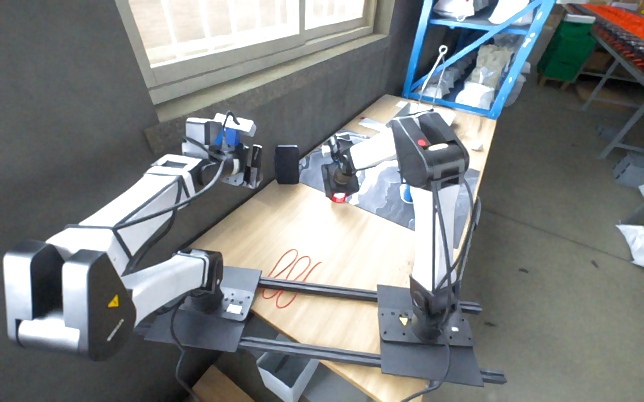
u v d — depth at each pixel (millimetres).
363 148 595
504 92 1532
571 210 2114
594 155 2800
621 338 1368
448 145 436
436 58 2893
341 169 677
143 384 861
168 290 420
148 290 370
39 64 400
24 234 460
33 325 270
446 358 549
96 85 468
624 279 1642
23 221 453
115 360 729
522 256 1745
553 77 4388
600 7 8398
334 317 631
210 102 684
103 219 313
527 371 1236
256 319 1167
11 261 259
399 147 452
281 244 789
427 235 473
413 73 1731
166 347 889
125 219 306
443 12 1601
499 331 1370
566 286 1587
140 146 571
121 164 552
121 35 471
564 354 1298
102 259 267
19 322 272
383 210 914
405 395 520
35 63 396
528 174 2478
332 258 758
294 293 673
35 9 377
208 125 489
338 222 867
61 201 488
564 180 2427
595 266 1708
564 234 1911
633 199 2255
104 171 530
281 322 617
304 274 715
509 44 2528
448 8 1580
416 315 534
